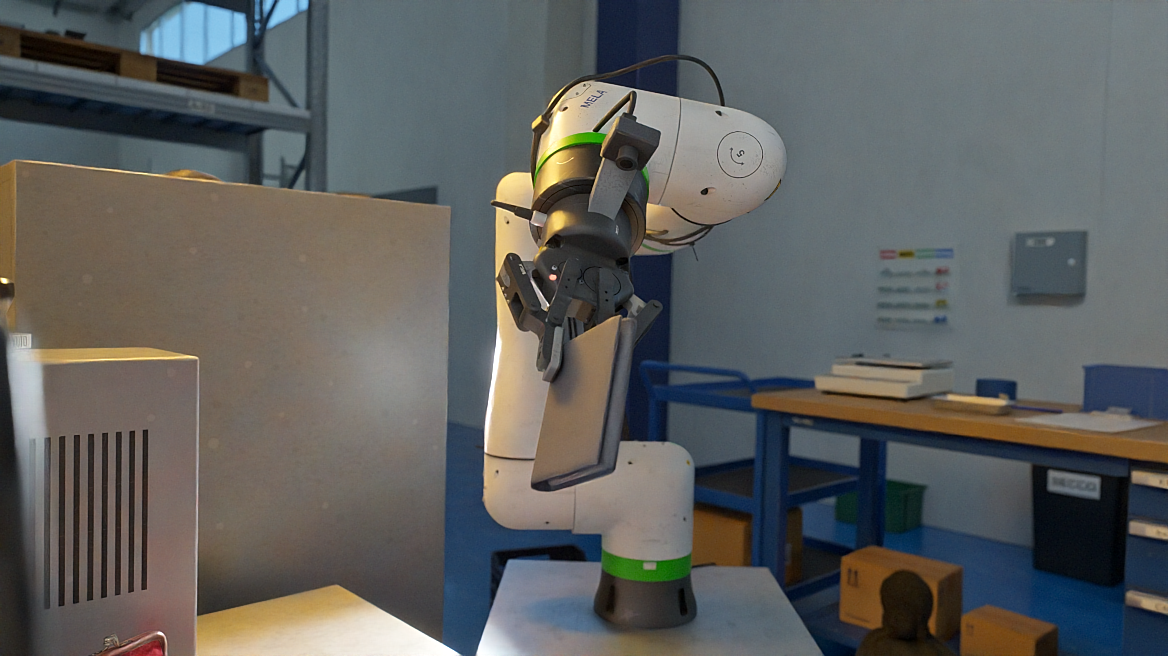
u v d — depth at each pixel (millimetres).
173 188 1144
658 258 5334
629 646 1147
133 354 892
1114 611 3352
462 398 7826
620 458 1231
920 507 4545
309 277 1278
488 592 3380
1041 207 4169
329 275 1299
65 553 813
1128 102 3896
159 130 4700
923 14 4599
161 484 868
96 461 827
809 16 5115
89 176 1077
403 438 1399
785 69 5242
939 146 4538
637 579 1220
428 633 1449
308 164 4422
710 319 5686
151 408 858
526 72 6501
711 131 785
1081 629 3152
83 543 822
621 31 5229
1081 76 4037
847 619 2672
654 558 1216
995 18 4324
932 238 4569
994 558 4019
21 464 116
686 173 788
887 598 2165
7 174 1057
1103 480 3630
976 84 4395
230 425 1209
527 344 1211
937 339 4553
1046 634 2315
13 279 1033
